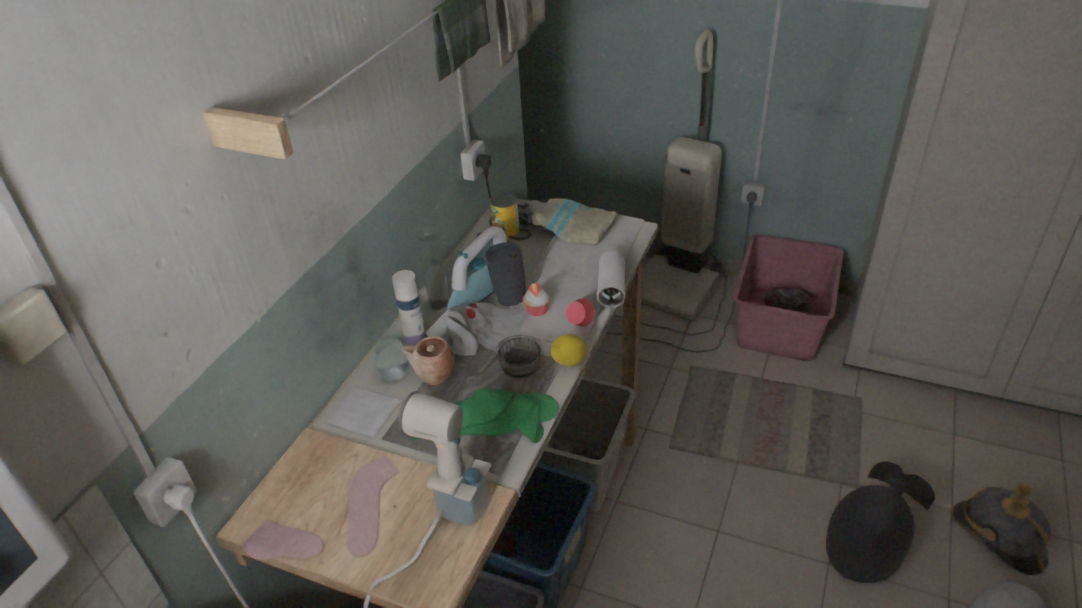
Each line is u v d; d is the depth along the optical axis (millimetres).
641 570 2462
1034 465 2707
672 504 2644
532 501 2499
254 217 1486
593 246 2248
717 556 2489
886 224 2628
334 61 1607
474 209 2357
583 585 2431
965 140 2385
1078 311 2571
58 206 1112
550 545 2536
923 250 2643
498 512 1577
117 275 1227
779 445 2808
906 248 2661
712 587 2409
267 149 1307
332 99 1627
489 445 1706
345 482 1648
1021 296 2604
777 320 3034
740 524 2574
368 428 1756
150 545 1413
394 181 1911
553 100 3394
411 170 1973
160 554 1441
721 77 3065
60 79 1076
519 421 1731
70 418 1202
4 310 1052
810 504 2622
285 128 1289
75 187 1130
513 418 1738
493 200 2268
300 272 1649
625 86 3234
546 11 3166
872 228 3179
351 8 1621
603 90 3281
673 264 3483
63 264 1138
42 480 1179
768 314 3029
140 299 1278
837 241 3296
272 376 1635
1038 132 2297
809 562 2460
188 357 1403
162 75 1228
